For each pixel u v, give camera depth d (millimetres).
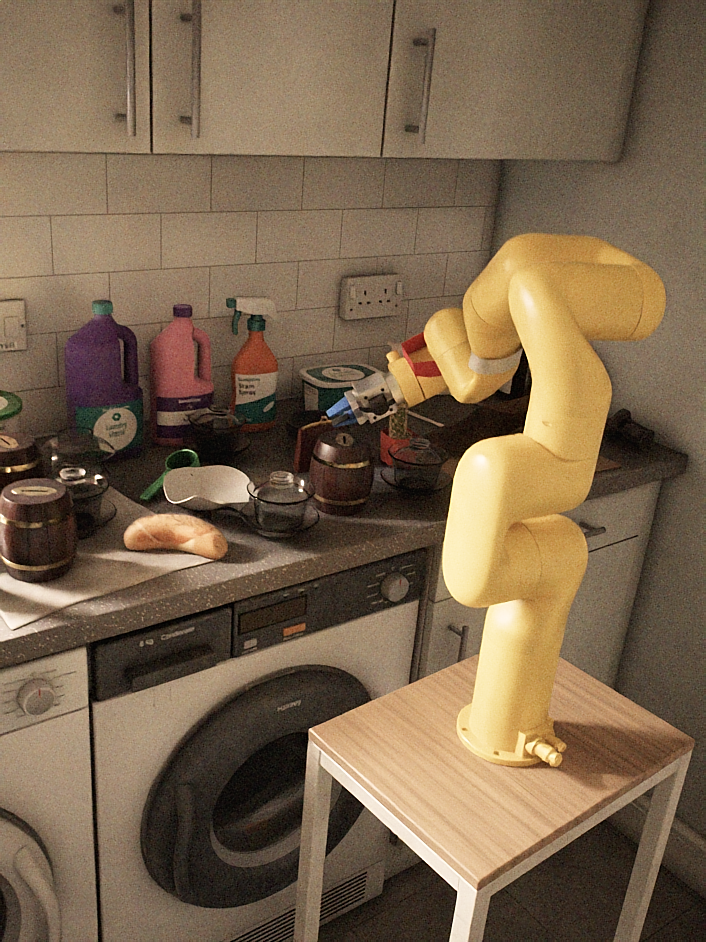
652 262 1820
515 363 1273
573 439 997
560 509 1033
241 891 1562
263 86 1341
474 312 1195
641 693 2037
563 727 1234
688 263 1757
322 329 1966
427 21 1460
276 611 1428
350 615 1530
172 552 1320
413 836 1064
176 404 1648
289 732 1490
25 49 1143
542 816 1080
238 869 1544
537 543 1051
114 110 1232
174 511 1443
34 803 1300
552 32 1614
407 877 1970
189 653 1347
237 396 1746
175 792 1398
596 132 1765
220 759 1417
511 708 1139
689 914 1933
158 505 1459
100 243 1620
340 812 1639
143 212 1644
